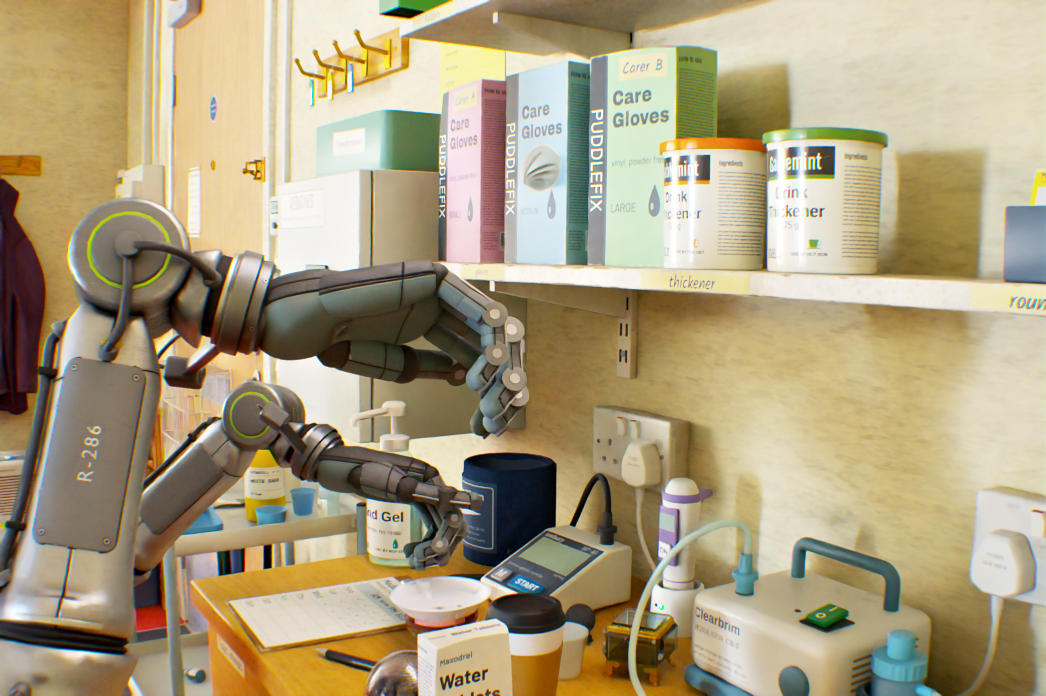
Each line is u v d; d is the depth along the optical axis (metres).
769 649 0.791
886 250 0.907
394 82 1.746
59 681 0.484
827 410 0.977
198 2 2.811
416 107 1.678
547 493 1.258
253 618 1.030
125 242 0.546
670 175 0.858
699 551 1.144
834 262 0.748
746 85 1.043
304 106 2.120
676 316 1.158
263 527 1.631
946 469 0.863
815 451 0.992
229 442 1.032
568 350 1.342
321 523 1.689
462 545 1.333
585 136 1.042
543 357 1.393
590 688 0.888
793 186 0.755
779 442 1.033
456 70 1.555
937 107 0.849
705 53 0.940
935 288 0.606
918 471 0.888
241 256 0.595
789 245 0.763
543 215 1.070
